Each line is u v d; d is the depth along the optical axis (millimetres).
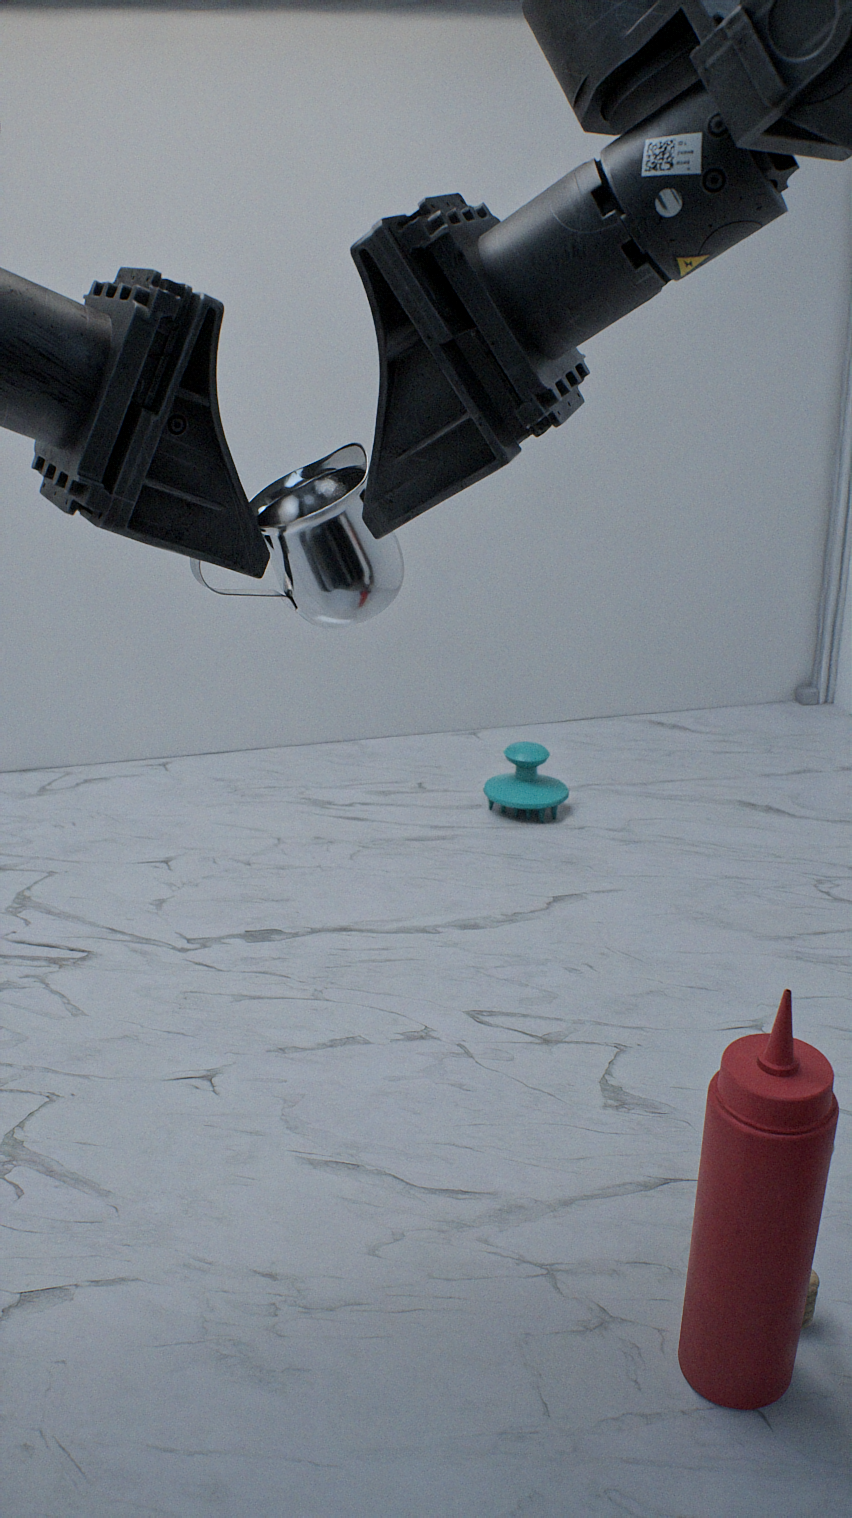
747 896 961
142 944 906
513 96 1091
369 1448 509
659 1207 642
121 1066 766
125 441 469
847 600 1330
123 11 1000
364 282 447
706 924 921
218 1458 505
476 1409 527
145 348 451
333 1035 795
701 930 913
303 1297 588
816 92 367
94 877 1009
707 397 1236
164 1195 656
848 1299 579
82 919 943
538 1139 695
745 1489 486
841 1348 552
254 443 1158
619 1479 493
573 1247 616
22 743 1219
